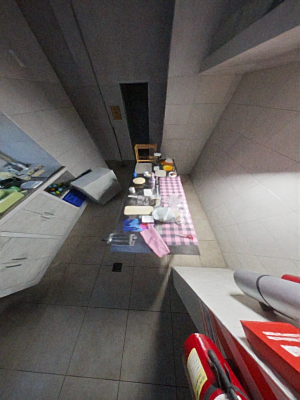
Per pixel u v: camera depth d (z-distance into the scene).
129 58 1.585
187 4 0.830
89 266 1.359
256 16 0.530
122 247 0.793
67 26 1.328
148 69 1.679
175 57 1.068
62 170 1.530
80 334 0.972
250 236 1.030
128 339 0.946
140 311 1.066
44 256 1.311
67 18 1.280
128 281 1.240
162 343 0.926
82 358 0.883
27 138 1.152
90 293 1.173
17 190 1.123
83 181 1.583
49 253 1.374
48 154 1.359
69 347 0.923
